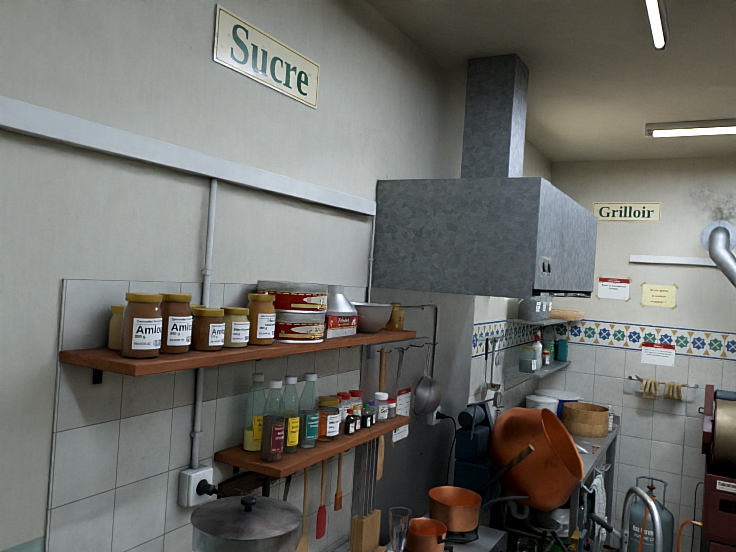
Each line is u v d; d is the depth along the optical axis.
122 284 1.321
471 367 3.351
